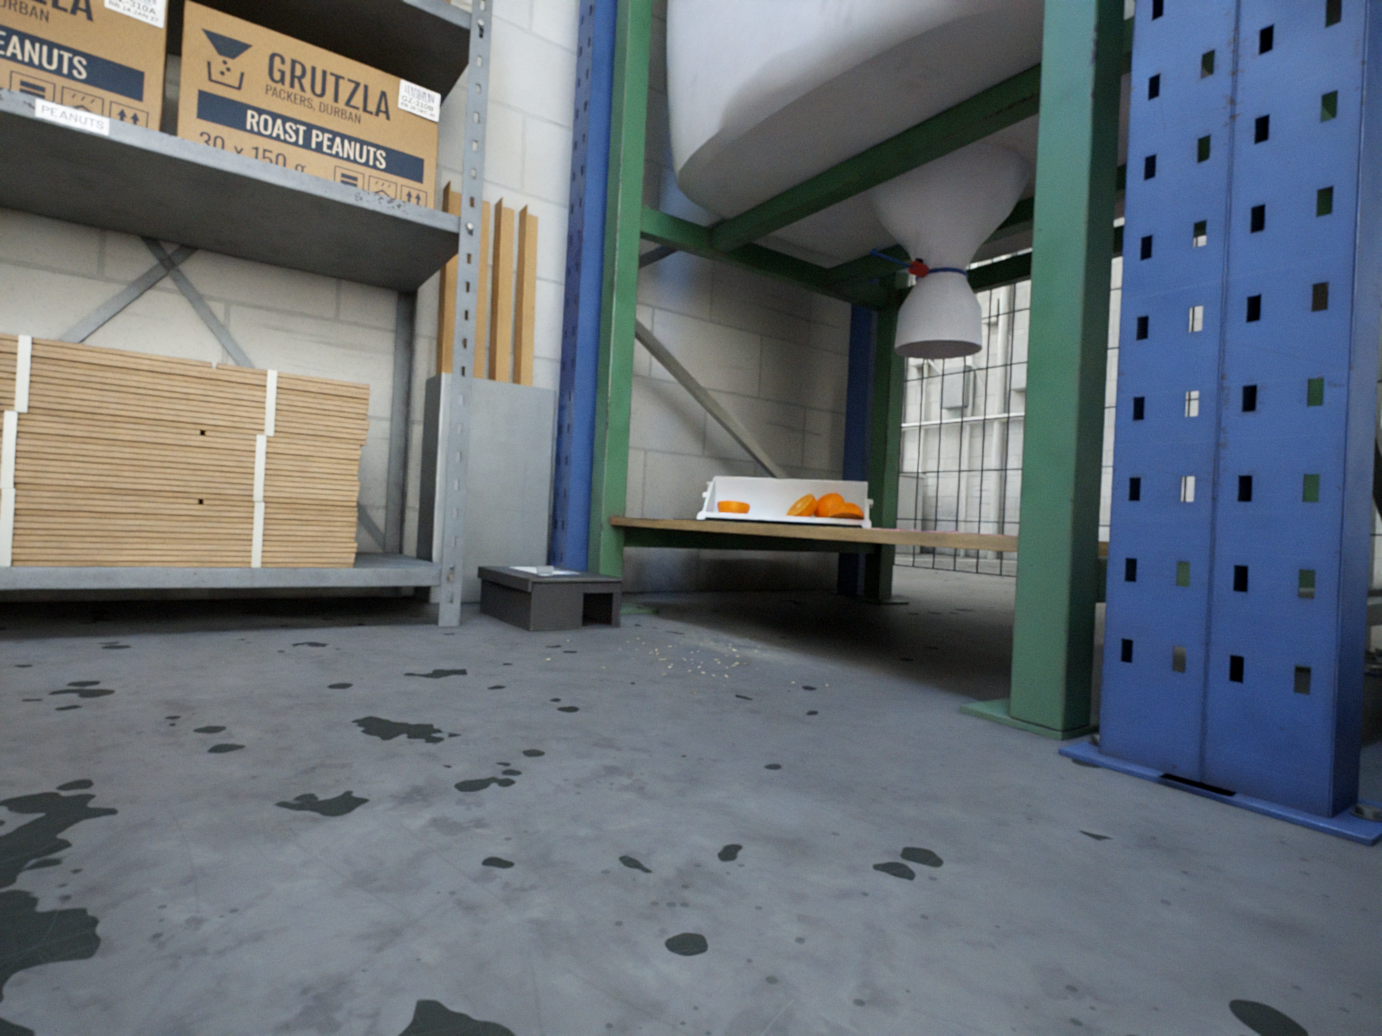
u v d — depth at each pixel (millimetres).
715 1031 293
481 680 878
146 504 1038
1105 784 618
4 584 948
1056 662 754
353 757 588
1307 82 580
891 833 494
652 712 773
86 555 998
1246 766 592
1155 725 648
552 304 1856
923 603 2143
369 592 1623
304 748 603
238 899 371
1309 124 578
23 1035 272
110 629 1080
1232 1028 311
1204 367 630
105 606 1293
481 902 380
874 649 1262
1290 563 575
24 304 1285
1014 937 373
